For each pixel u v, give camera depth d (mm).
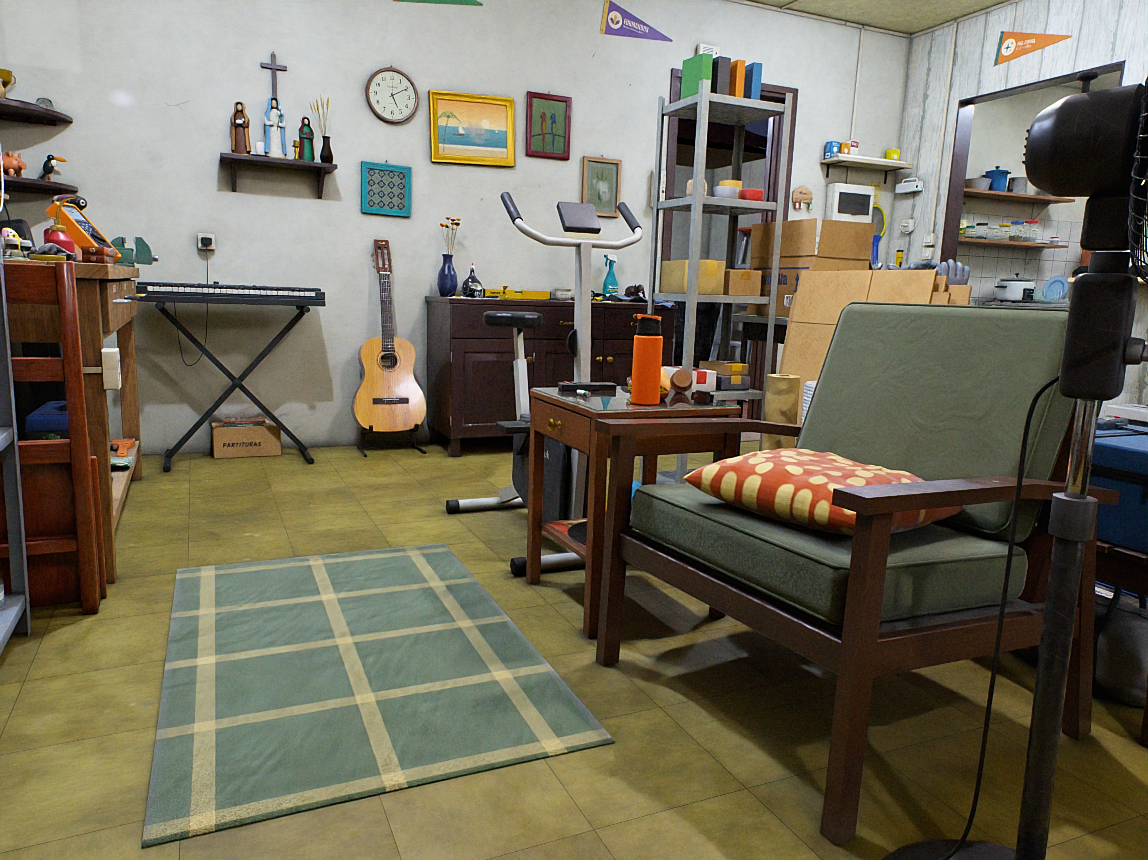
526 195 4547
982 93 5006
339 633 2020
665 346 4530
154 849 1259
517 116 4454
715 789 1448
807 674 1899
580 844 1294
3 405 1898
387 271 4200
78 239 2691
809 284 3051
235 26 3834
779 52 5079
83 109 3646
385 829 1314
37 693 1708
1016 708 1786
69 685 1742
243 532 2805
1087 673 1645
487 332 4084
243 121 3830
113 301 2376
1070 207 6389
